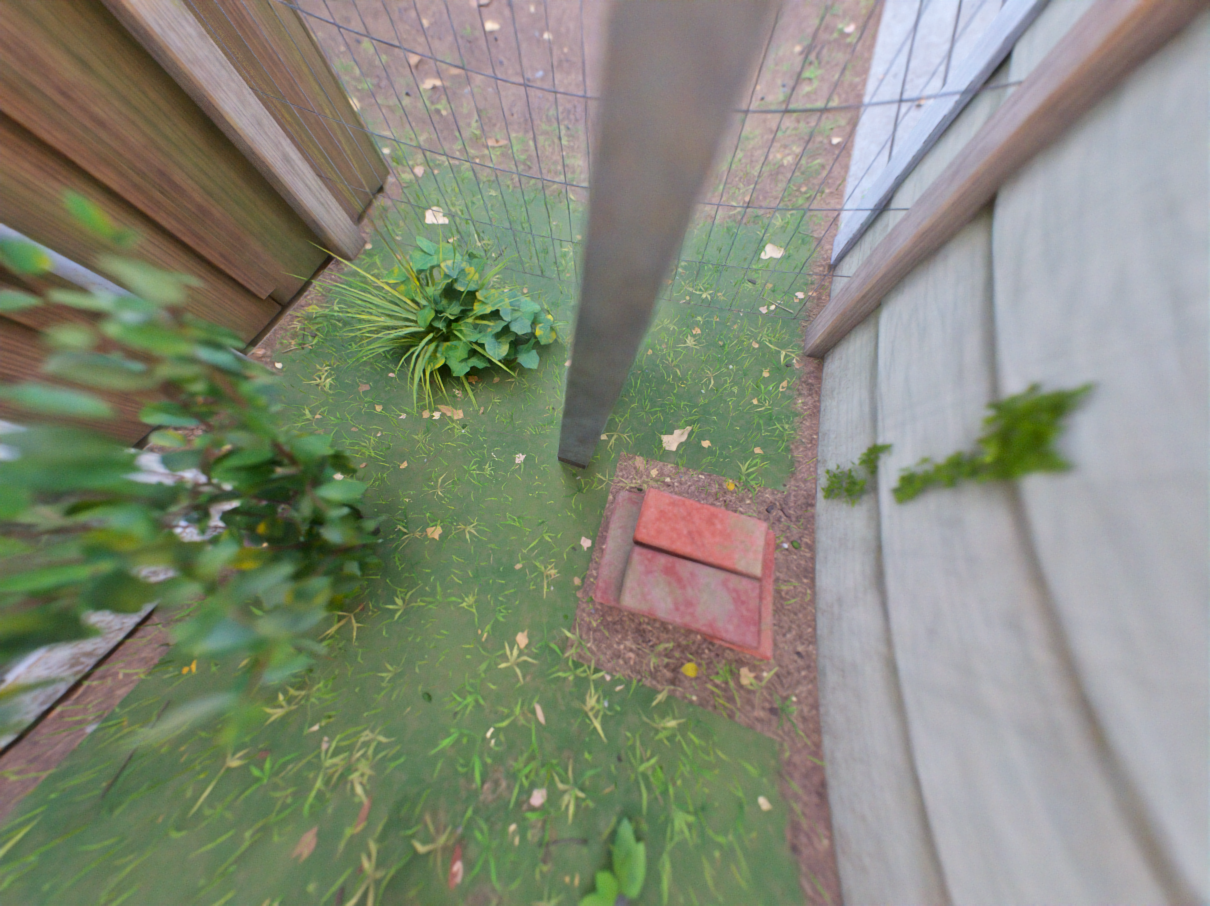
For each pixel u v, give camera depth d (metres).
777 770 0.475
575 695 0.505
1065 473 0.309
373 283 0.854
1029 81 0.450
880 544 0.454
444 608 0.557
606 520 0.607
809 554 0.575
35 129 0.569
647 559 0.470
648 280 0.221
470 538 0.600
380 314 0.689
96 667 0.559
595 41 1.226
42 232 0.585
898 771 0.387
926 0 1.151
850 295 0.622
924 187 0.608
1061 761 0.289
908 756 0.380
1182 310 0.298
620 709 0.497
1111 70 0.404
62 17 0.595
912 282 0.543
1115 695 0.267
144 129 0.642
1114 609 0.273
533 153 1.038
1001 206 0.453
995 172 0.458
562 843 0.454
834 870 0.448
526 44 1.229
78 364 0.267
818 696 0.503
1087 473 0.300
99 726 0.531
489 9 1.291
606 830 0.458
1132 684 0.263
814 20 1.168
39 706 0.533
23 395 0.251
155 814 0.494
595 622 0.543
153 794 0.501
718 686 0.507
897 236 0.552
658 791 0.463
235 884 0.466
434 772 0.483
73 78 0.599
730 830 0.440
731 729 0.487
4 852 0.498
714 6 0.131
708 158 0.160
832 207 0.905
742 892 0.439
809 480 0.626
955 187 0.480
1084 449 0.305
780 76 1.109
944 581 0.367
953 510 0.377
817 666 0.516
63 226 0.595
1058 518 0.304
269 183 0.765
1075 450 0.309
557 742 0.487
